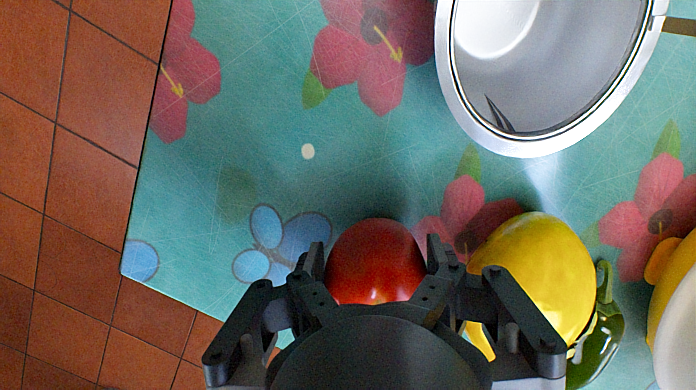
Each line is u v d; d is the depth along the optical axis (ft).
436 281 0.553
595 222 0.839
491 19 0.687
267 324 0.638
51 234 3.830
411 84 0.734
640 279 0.893
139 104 3.316
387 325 0.351
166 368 4.497
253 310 0.577
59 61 3.191
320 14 0.690
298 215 0.846
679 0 0.671
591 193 0.813
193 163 0.804
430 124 0.763
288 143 0.783
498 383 0.440
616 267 0.881
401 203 0.830
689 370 0.751
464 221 0.844
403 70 0.724
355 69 0.725
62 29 3.096
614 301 0.845
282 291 0.654
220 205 0.840
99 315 4.213
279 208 0.840
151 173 0.814
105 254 3.909
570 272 0.649
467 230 0.852
